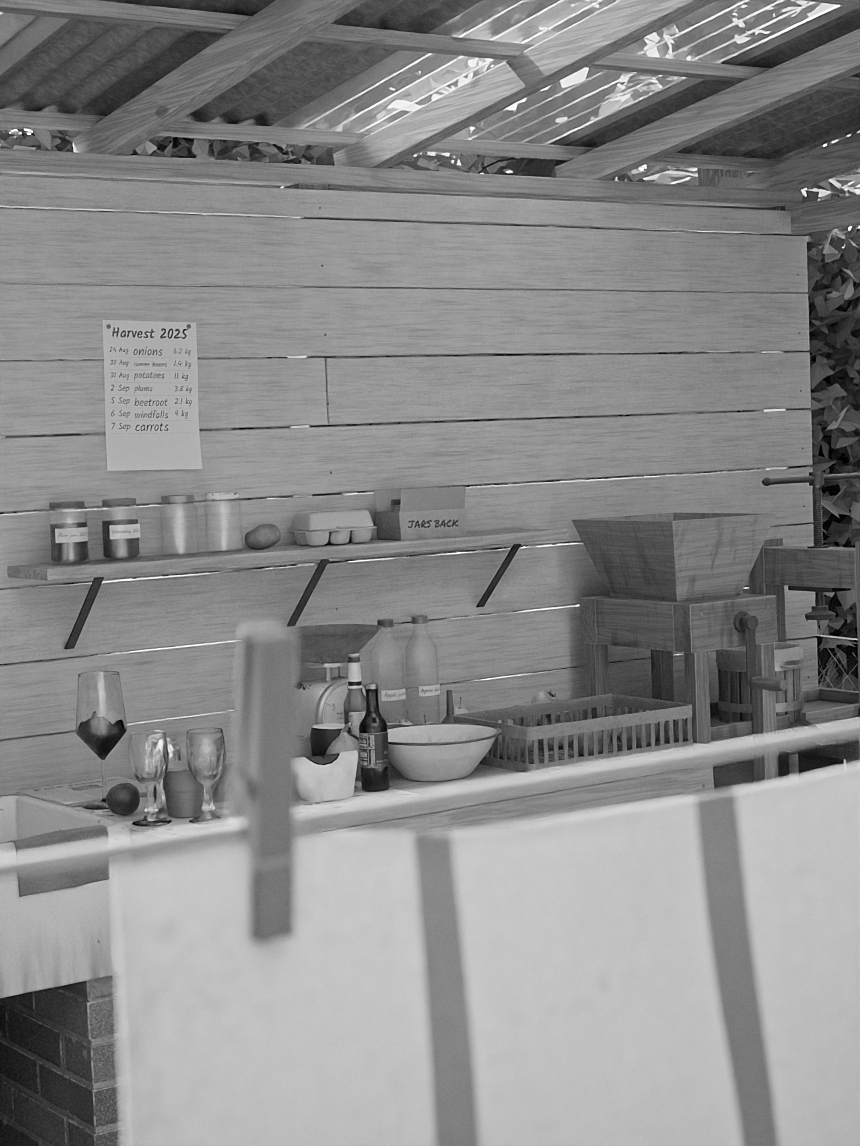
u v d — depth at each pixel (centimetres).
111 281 403.0
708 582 448.6
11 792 393.9
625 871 54.6
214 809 367.6
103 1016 342.3
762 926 56.6
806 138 509.9
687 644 438.6
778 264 510.3
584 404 474.9
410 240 444.6
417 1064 49.8
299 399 429.2
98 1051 341.9
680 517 476.6
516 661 465.5
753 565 455.1
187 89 375.2
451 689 455.0
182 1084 46.1
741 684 467.9
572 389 472.6
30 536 394.6
